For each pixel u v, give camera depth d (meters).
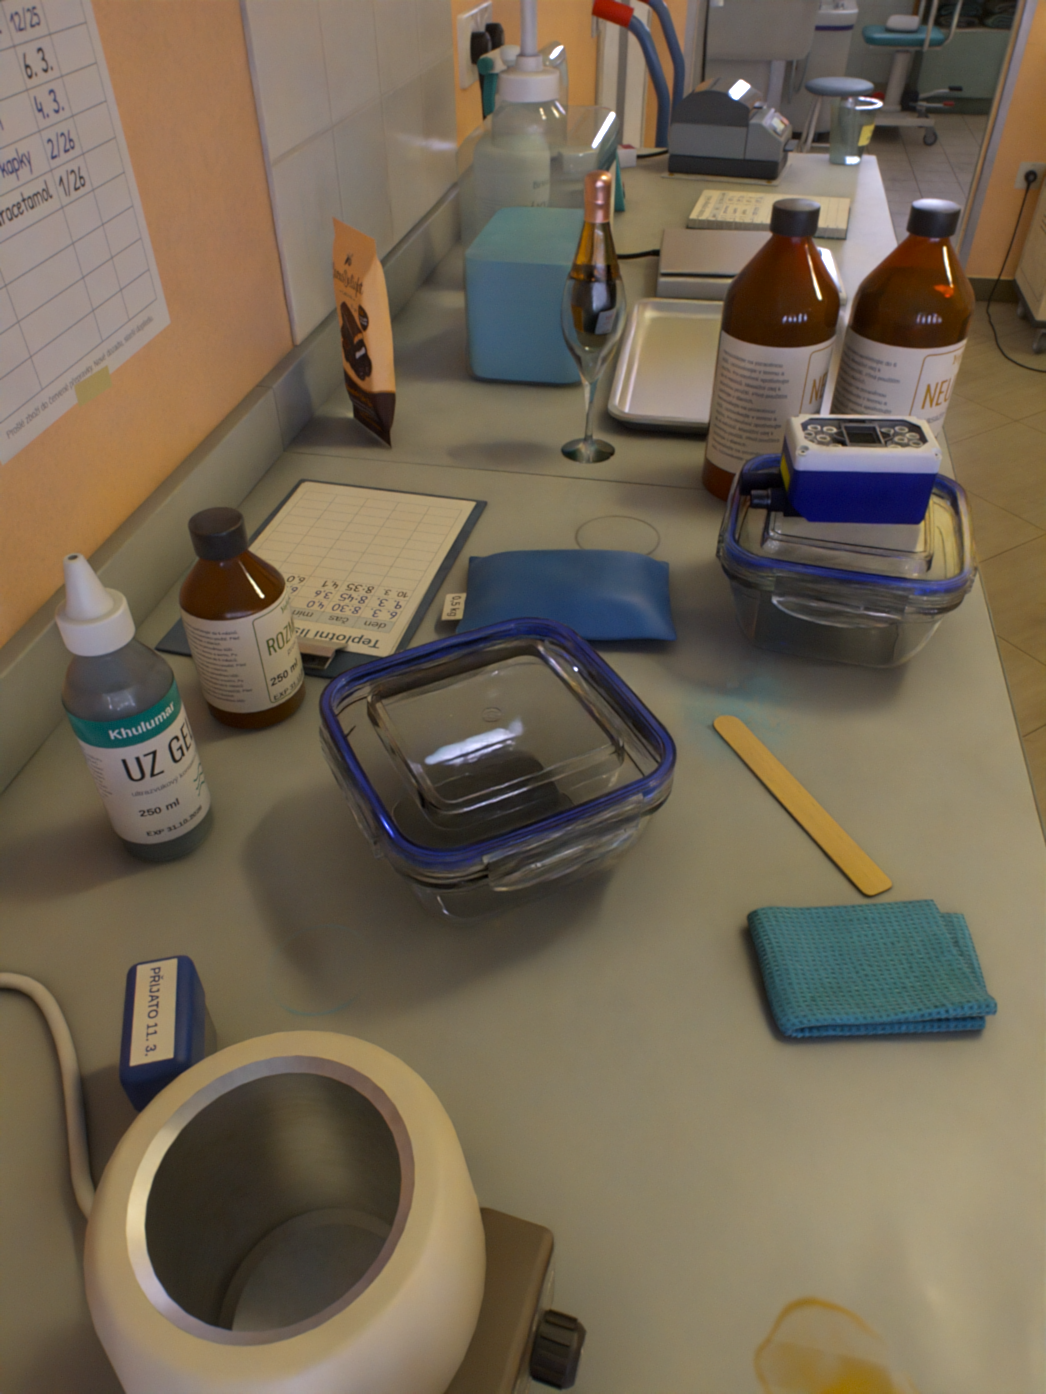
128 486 0.697
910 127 5.854
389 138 1.090
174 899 0.521
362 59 0.990
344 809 0.567
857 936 0.484
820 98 4.498
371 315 0.826
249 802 0.572
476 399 0.978
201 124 0.730
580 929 0.503
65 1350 0.366
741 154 1.555
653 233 1.377
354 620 0.698
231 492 0.810
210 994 0.478
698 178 1.582
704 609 0.709
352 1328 0.256
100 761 0.489
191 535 0.550
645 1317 0.371
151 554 0.704
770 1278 0.381
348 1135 0.335
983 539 2.455
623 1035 0.459
